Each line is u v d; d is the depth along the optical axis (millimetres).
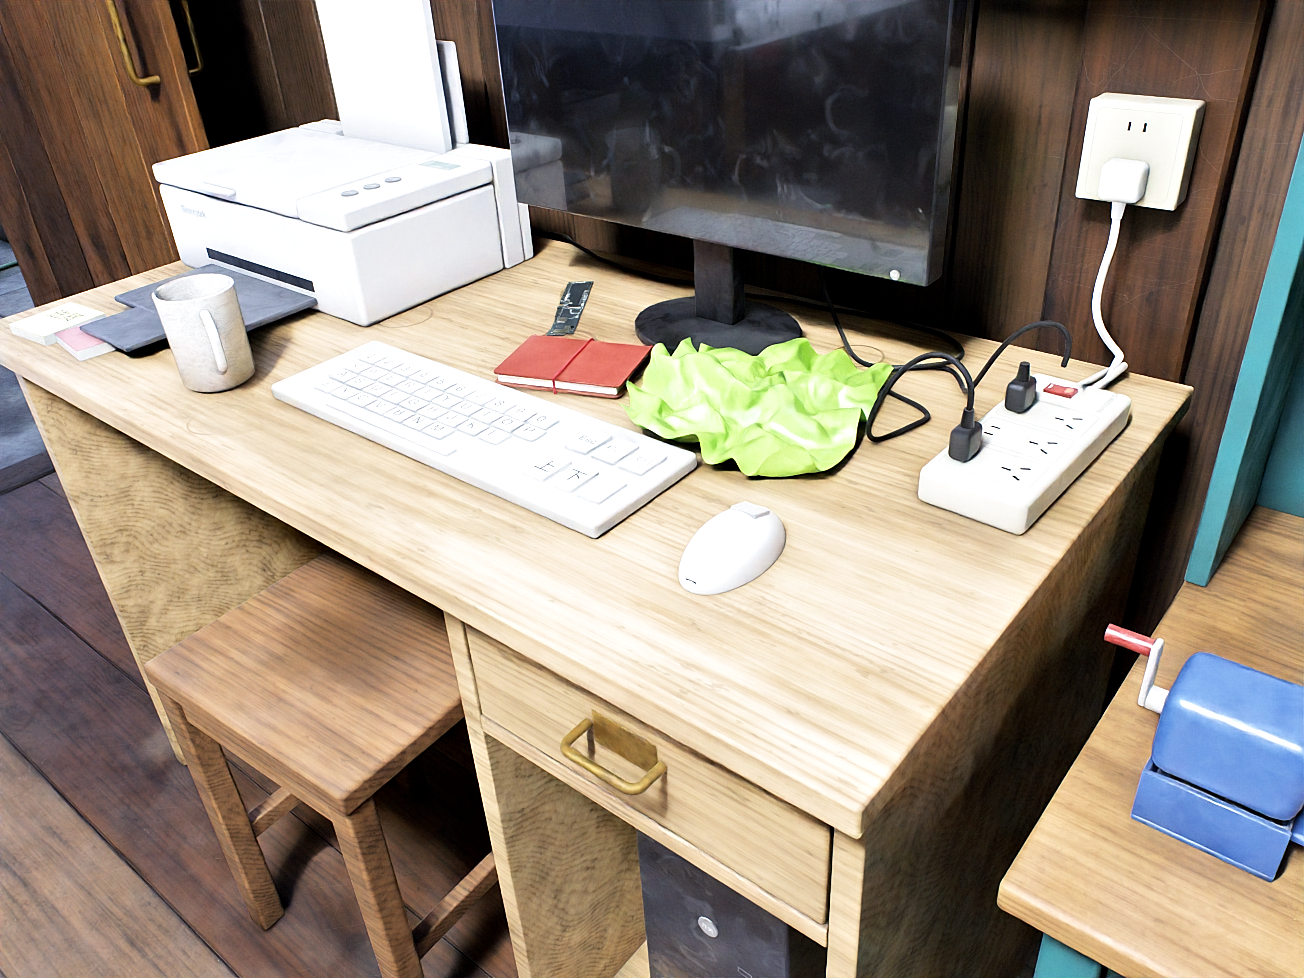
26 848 1502
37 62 1752
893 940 731
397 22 1240
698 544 728
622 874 1149
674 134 978
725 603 711
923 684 633
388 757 1003
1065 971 689
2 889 1443
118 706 1746
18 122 1912
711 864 734
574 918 1095
